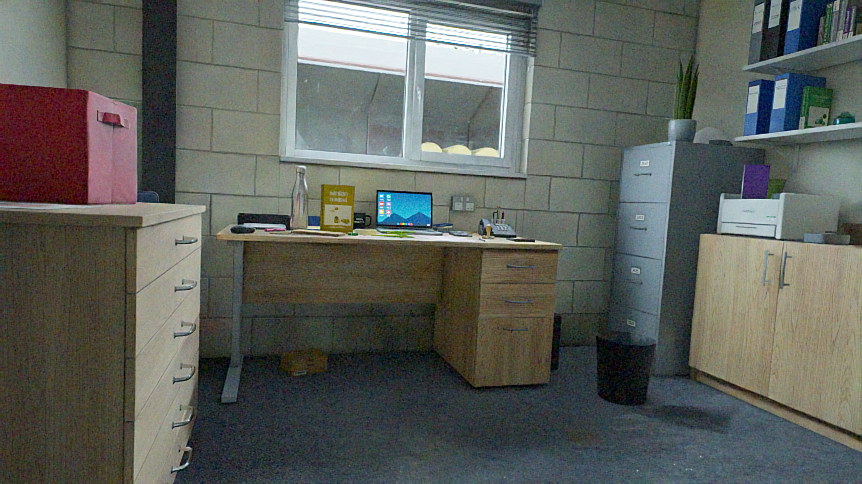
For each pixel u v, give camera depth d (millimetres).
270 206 2972
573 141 3473
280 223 2951
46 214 956
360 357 3108
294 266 2871
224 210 2906
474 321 2634
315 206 3042
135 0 2699
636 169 3247
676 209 2986
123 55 2706
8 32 2065
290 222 2537
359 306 3168
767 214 2630
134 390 1035
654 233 3080
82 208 1169
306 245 2879
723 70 3443
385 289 3027
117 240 1002
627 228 3312
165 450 1375
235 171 2904
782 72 2944
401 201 3049
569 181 3492
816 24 2699
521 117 3461
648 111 3613
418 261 3068
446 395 2566
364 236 2509
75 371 1002
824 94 2751
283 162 2970
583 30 3420
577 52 3422
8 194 1338
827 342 2288
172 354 1428
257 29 2871
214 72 2830
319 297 2925
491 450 2016
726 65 3422
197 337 1930
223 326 2960
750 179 2783
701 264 2951
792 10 2721
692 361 2995
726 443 2201
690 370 3035
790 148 2988
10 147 1328
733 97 3362
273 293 2853
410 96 3241
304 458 1881
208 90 2830
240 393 2458
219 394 2434
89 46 2661
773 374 2522
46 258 972
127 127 1538
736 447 2169
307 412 2280
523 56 3426
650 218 3116
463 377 2817
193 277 1781
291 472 1783
